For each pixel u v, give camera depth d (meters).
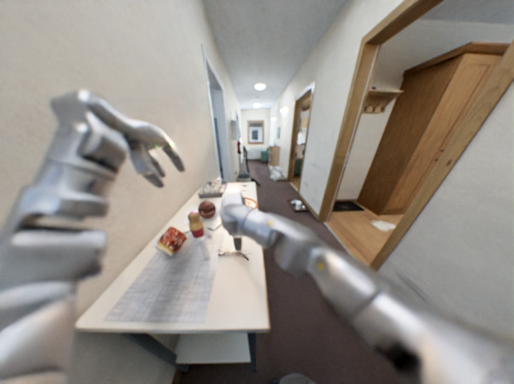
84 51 0.326
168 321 0.300
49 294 0.104
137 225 0.499
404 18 0.820
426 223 0.743
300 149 6.897
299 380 0.320
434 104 1.402
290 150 3.463
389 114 1.908
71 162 0.127
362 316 0.109
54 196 0.118
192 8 0.991
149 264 0.445
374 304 0.107
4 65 0.212
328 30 1.580
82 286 0.319
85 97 0.140
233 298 0.350
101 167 0.146
